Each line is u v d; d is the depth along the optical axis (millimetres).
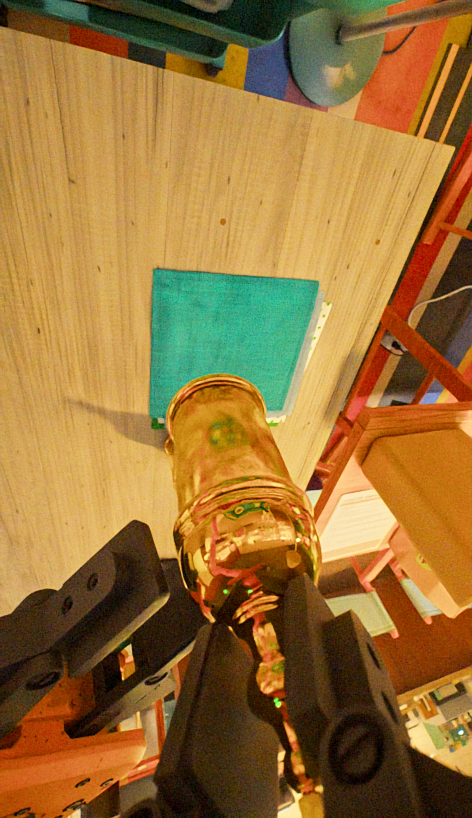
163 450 527
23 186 290
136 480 550
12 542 555
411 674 2995
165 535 668
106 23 662
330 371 527
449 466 598
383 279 453
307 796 70
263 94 890
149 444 511
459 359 1783
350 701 64
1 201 292
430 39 922
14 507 510
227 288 396
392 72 942
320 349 495
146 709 4130
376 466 638
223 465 120
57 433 452
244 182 337
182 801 63
